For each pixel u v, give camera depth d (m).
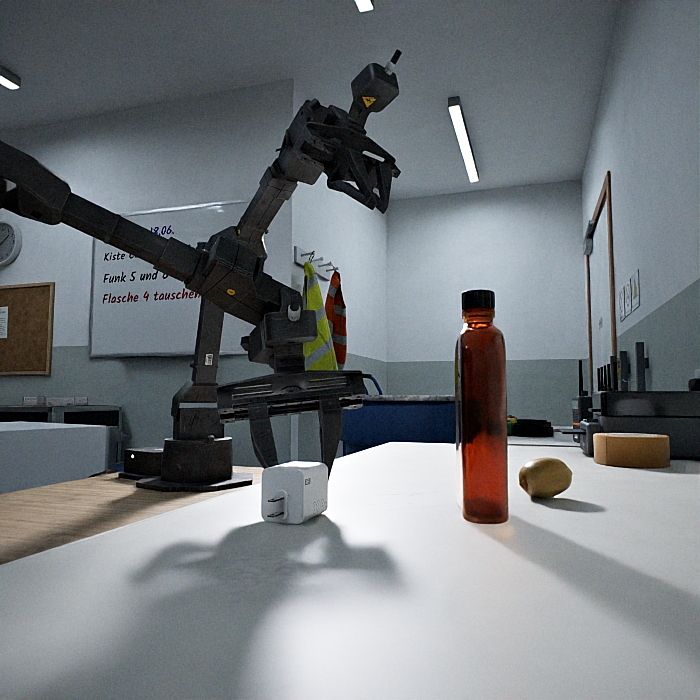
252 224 0.911
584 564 0.369
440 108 3.502
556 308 4.618
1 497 0.887
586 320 4.493
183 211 3.322
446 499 0.599
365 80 0.675
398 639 0.254
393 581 0.334
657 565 0.367
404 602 0.300
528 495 0.625
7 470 1.805
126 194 3.479
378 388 3.909
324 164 0.699
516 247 4.758
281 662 0.232
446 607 0.293
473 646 0.247
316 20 2.685
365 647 0.246
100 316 3.455
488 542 0.423
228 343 3.156
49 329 3.560
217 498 0.600
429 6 2.586
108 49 2.916
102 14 2.648
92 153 3.591
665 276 1.810
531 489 0.595
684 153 1.556
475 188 4.847
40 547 0.598
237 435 3.105
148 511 0.785
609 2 2.555
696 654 0.240
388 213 5.143
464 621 0.275
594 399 1.970
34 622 0.272
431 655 0.239
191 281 0.575
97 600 0.301
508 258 4.772
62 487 0.985
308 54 2.953
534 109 3.510
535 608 0.292
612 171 2.908
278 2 2.563
